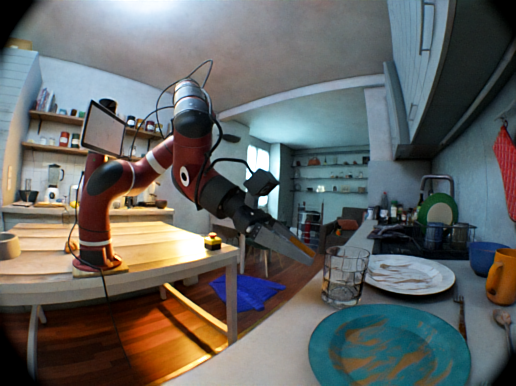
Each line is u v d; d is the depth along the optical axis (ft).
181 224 8.189
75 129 4.139
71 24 1.908
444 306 0.632
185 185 1.244
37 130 2.869
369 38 3.645
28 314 1.432
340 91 6.199
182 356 2.809
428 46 1.075
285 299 5.882
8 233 0.837
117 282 1.521
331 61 5.064
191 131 1.074
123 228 3.651
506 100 0.701
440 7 0.514
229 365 0.482
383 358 0.432
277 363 0.506
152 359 2.456
